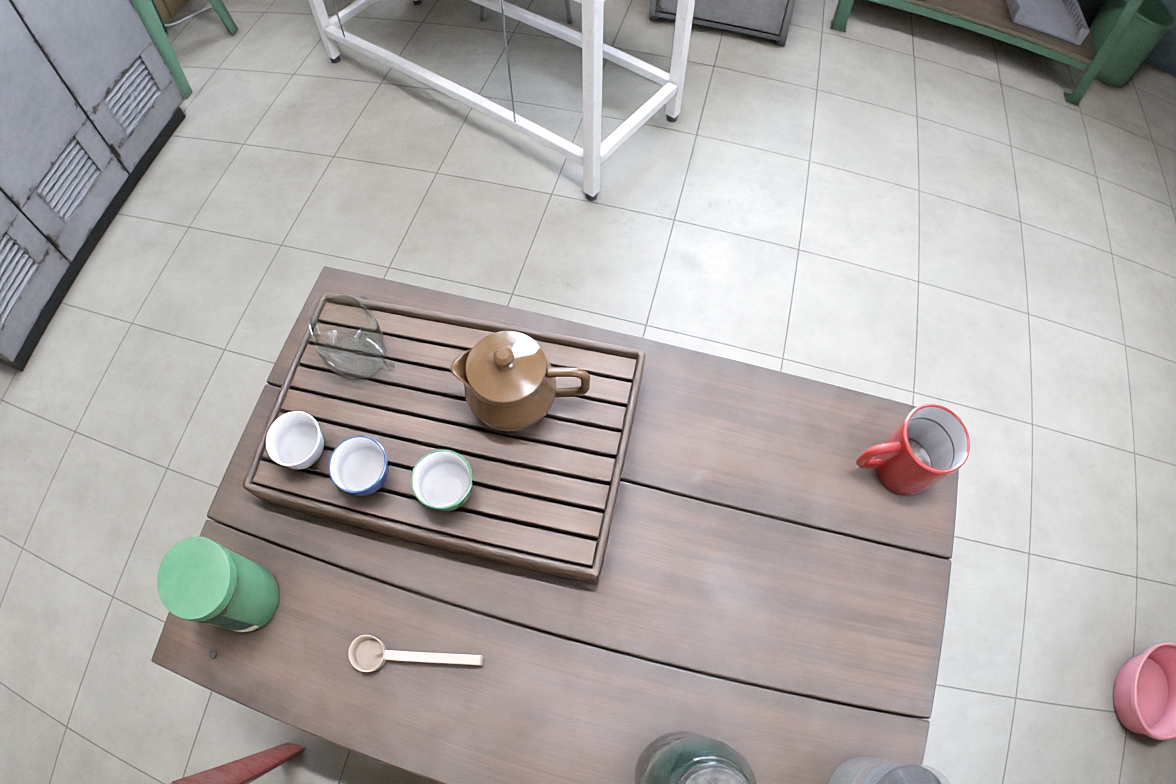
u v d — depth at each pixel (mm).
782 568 720
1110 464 1319
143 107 1614
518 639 695
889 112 1771
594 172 1536
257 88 1861
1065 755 1067
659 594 712
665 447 782
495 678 678
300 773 1105
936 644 677
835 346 1455
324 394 772
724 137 1720
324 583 721
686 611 704
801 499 753
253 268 1572
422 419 753
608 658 685
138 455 1371
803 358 1443
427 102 1796
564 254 1565
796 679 670
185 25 2044
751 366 824
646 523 746
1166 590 1189
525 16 1756
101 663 1178
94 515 1312
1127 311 1490
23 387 1450
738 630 694
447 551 736
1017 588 1217
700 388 813
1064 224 1607
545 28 1748
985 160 1700
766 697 663
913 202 1629
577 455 733
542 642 693
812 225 1595
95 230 1609
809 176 1662
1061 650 1157
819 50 1884
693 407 802
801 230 1589
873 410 796
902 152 1704
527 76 1832
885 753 631
